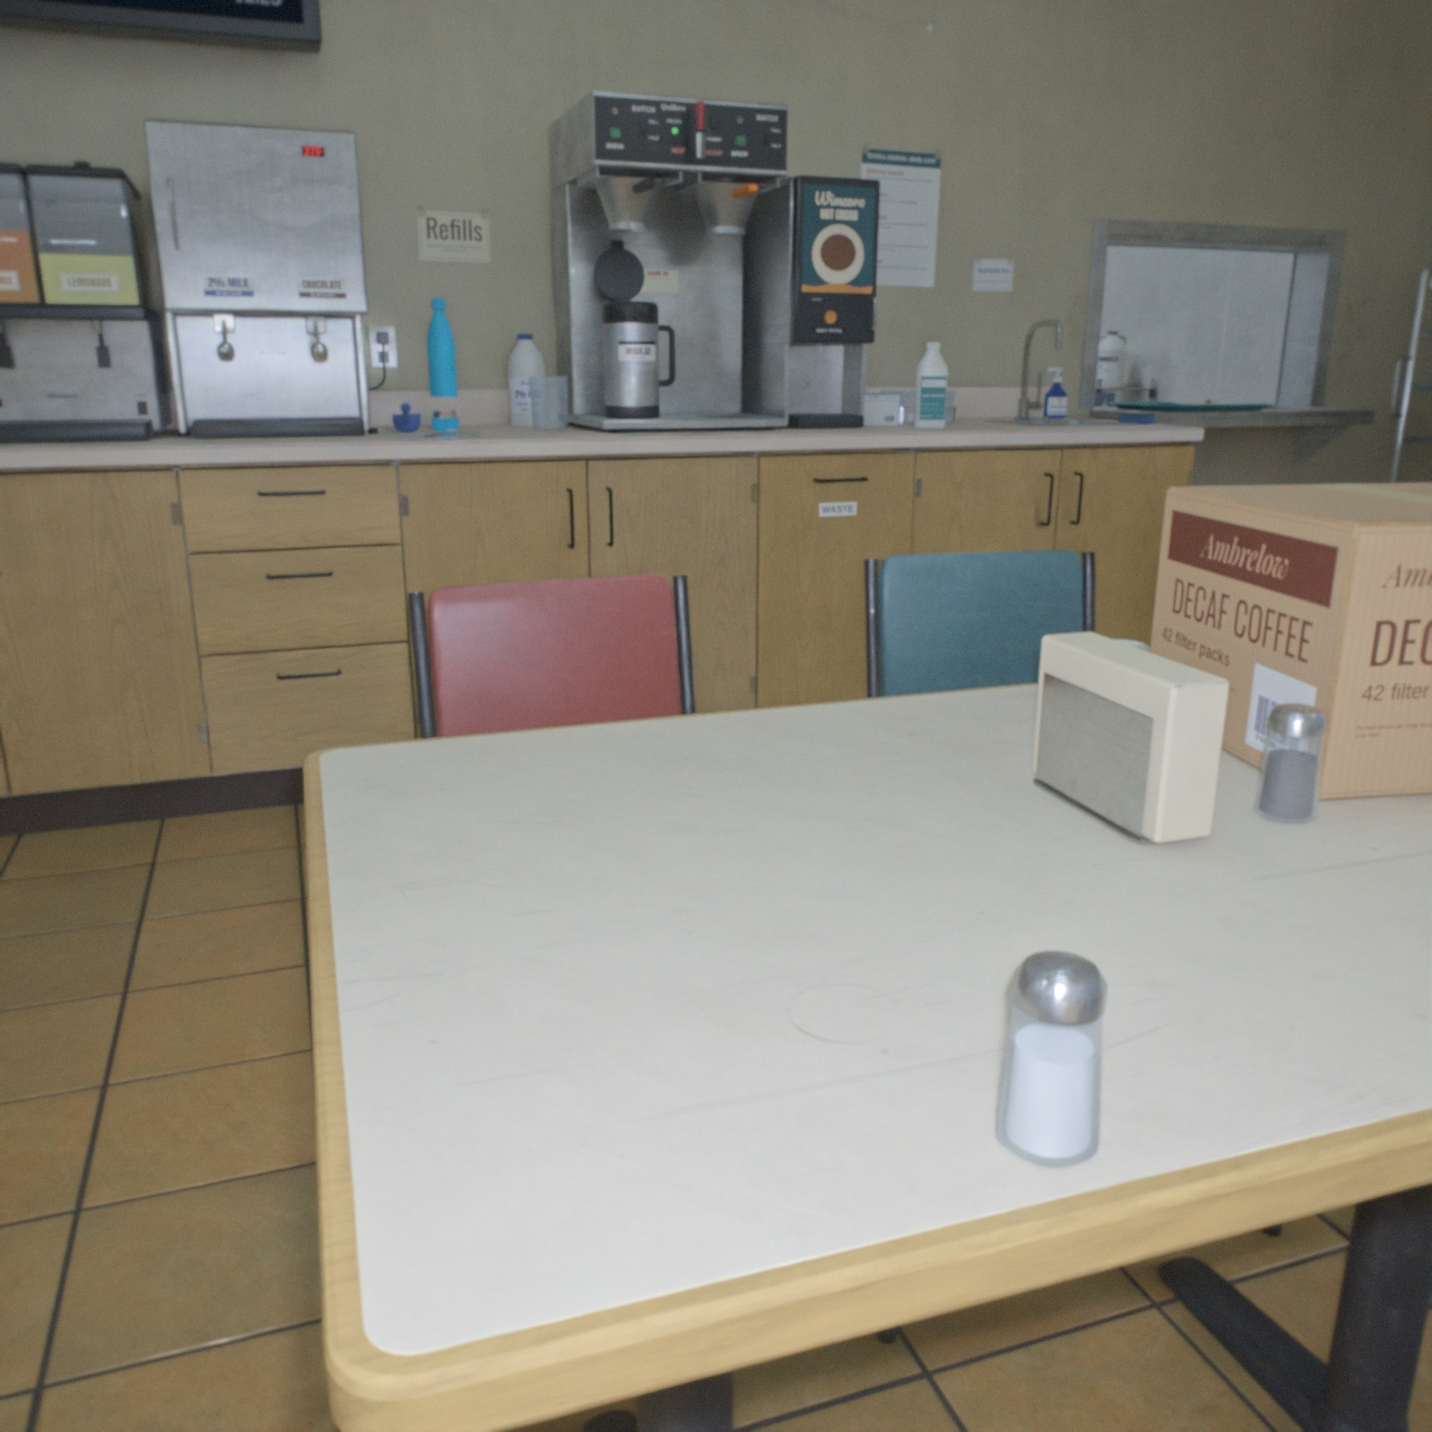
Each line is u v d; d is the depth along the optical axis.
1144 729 0.867
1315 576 0.957
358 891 0.801
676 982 0.685
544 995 0.671
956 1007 0.660
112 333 2.893
